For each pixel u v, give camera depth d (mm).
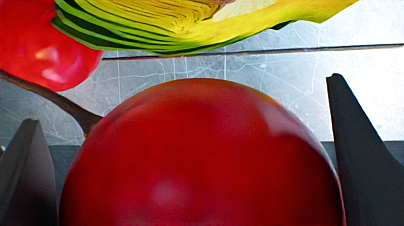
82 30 310
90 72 453
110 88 525
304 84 489
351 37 456
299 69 481
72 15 306
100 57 453
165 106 176
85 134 195
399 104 487
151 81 513
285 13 333
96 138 179
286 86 493
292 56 475
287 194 169
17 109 558
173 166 167
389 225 141
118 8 301
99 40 325
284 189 169
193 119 172
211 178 166
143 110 177
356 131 163
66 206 180
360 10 441
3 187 167
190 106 175
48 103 547
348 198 166
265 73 489
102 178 172
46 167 186
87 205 173
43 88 205
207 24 327
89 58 444
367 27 449
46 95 205
